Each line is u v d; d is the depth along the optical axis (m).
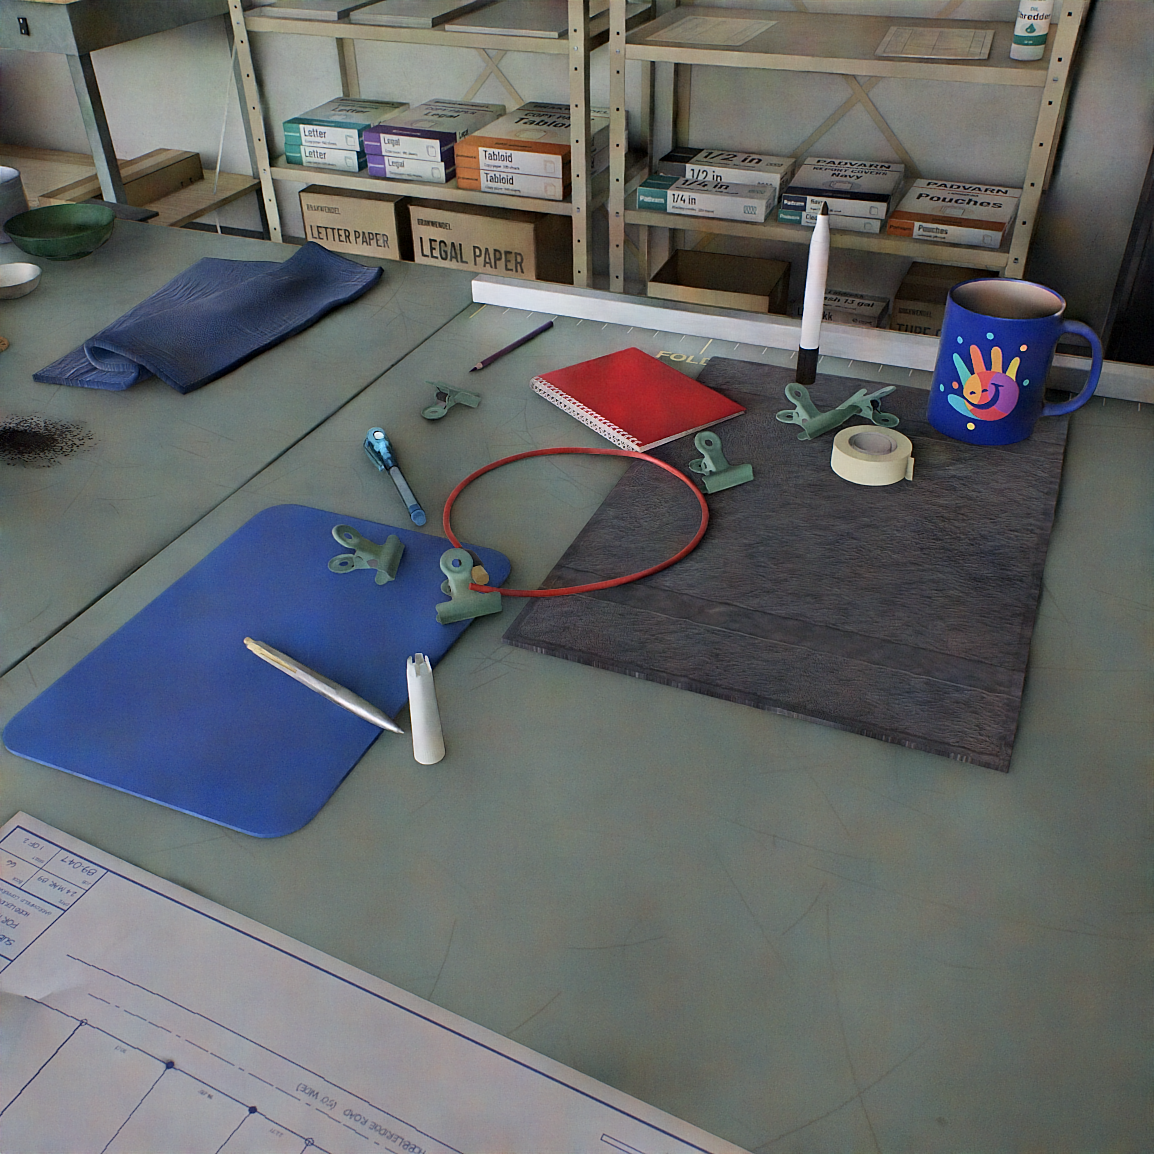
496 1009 0.492
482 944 0.518
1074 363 0.938
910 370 0.984
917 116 2.741
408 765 0.611
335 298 1.117
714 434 0.833
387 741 0.626
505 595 0.715
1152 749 0.611
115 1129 0.452
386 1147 0.444
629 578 0.731
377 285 1.163
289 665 0.660
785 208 2.545
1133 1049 0.473
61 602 0.735
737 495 0.817
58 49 2.738
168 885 0.548
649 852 0.560
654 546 0.767
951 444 0.870
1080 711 0.636
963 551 0.755
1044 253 2.796
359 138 2.890
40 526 0.808
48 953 0.519
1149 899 0.533
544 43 2.529
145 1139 0.449
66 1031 0.487
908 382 0.965
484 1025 0.486
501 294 1.106
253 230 3.695
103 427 0.926
